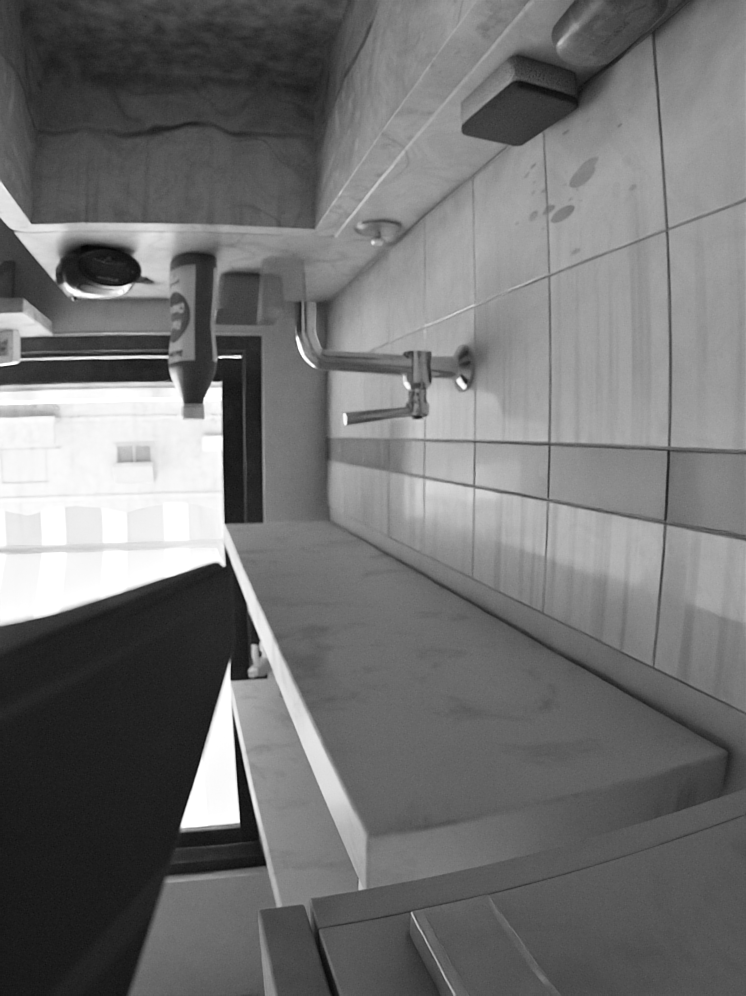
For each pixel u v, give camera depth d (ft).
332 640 1.961
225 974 5.169
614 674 1.593
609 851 0.785
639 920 0.644
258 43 2.460
